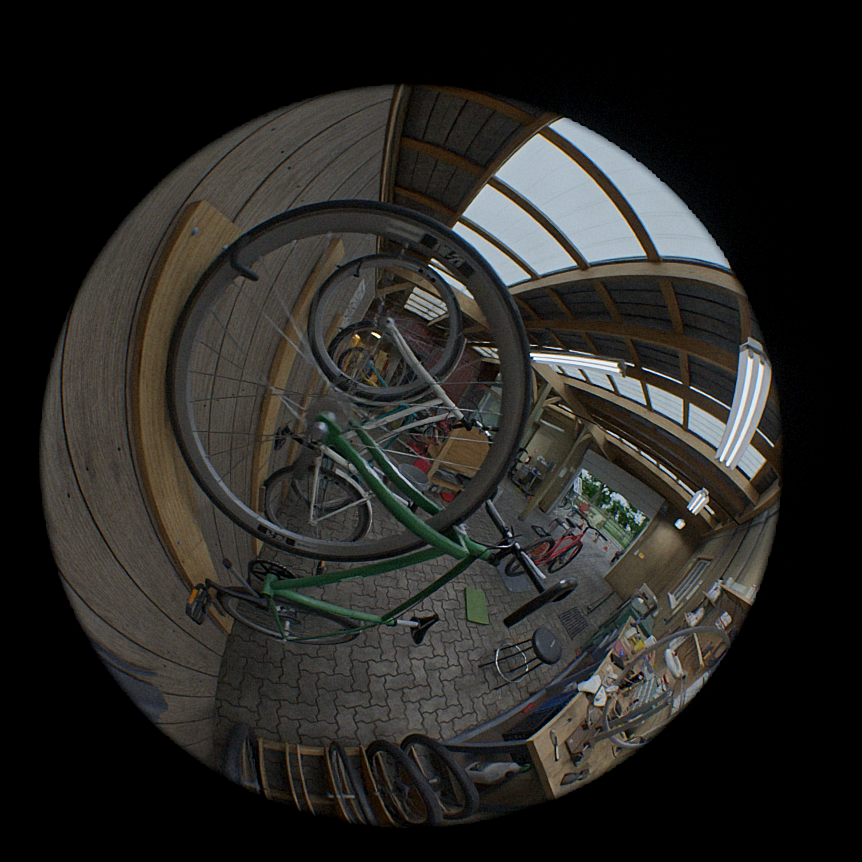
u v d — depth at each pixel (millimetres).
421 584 1768
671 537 2105
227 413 479
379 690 737
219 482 282
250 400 605
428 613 1483
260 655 613
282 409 1010
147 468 169
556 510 7693
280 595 451
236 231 125
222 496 288
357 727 449
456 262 197
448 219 1011
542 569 2881
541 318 1905
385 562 455
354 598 1343
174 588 250
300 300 568
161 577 204
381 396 864
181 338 152
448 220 1026
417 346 5958
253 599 365
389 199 803
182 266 83
